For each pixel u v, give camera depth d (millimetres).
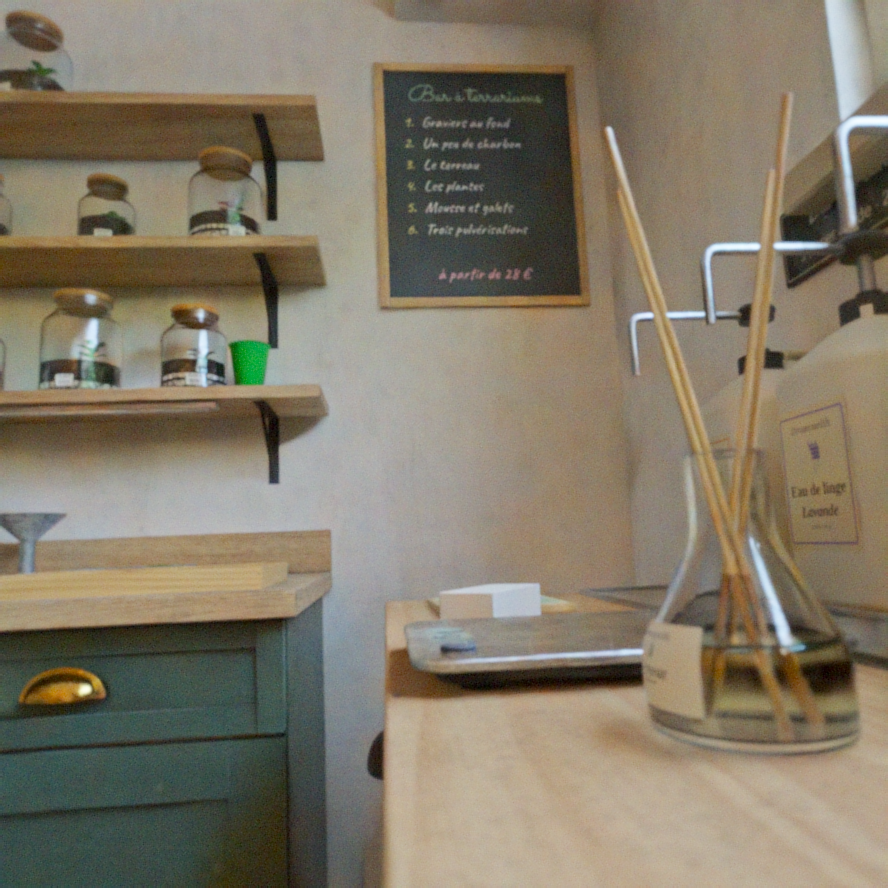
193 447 1483
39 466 1453
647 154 1382
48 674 879
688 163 1203
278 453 1489
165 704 894
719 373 1114
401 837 167
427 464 1516
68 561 1413
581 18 1678
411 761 225
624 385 1550
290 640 953
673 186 1266
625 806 180
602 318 1596
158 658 901
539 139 1637
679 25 1222
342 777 1411
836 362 584
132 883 861
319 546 1456
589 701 298
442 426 1531
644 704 288
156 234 1544
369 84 1636
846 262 659
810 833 160
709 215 1132
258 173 1583
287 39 1636
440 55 1661
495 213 1602
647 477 1431
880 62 804
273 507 1478
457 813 180
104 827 868
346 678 1439
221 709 891
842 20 824
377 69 1623
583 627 404
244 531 1466
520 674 323
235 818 874
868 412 559
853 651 358
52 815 865
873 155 715
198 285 1524
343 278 1563
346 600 1462
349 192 1593
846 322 637
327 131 1611
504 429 1541
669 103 1273
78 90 1579
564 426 1552
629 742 236
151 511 1457
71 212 1537
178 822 875
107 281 1482
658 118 1324
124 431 1477
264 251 1365
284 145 1527
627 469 1547
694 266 1191
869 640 415
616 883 141
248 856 868
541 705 294
